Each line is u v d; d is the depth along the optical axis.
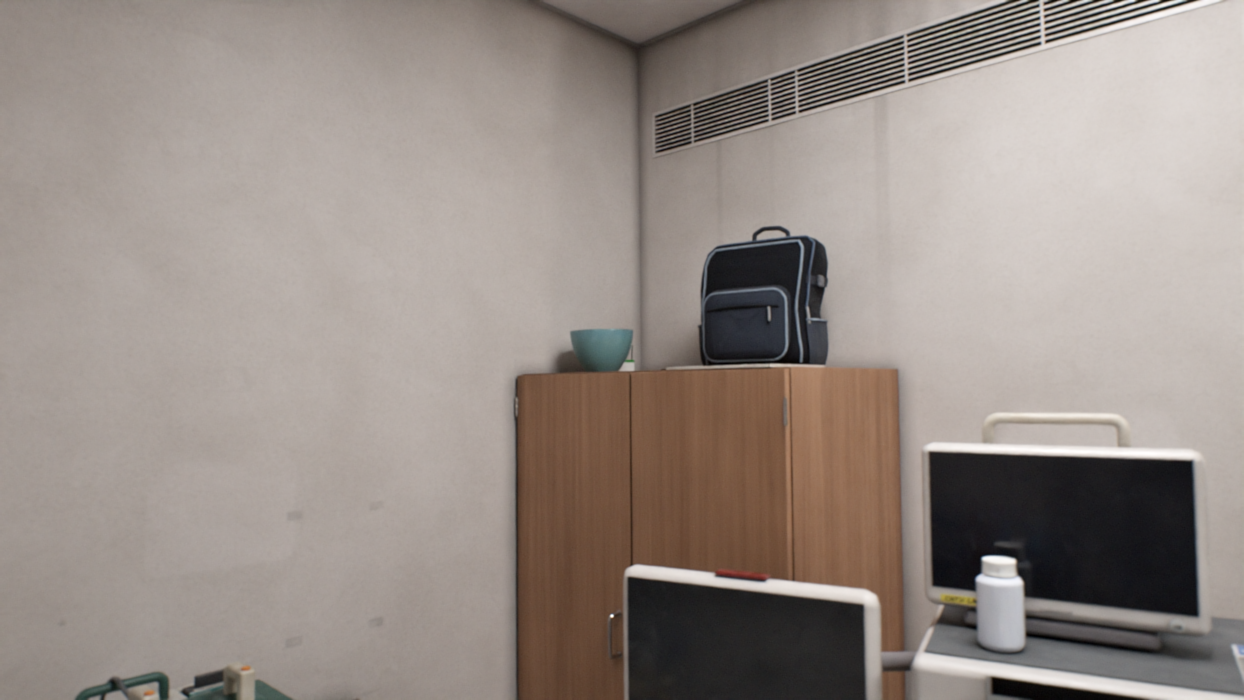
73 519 1.471
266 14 1.767
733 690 1.278
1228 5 1.541
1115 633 1.137
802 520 1.638
